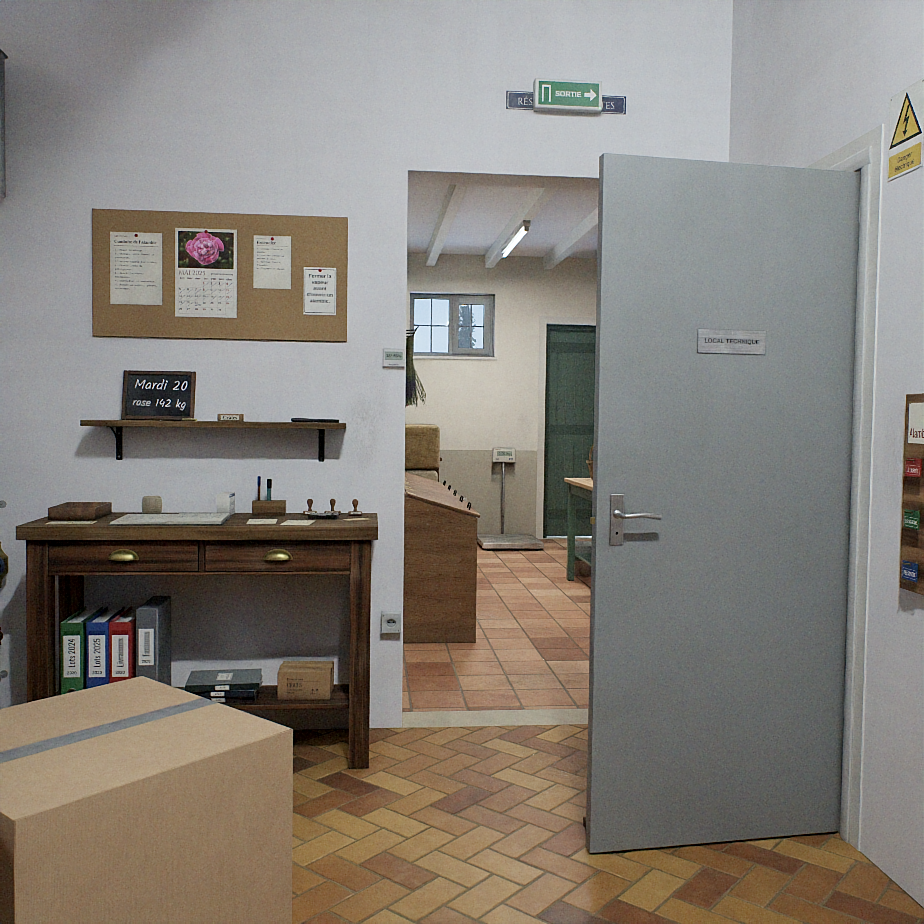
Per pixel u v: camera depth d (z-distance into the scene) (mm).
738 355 2722
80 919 1623
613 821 2708
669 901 2451
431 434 7536
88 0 3542
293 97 3634
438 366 9533
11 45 3522
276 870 1967
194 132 3603
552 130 3742
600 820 2700
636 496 2677
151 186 3596
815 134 3073
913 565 2431
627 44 3756
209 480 3669
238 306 3637
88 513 3359
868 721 2714
